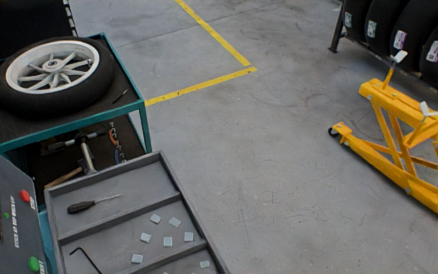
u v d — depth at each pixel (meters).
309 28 3.147
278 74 2.706
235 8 3.551
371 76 2.588
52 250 0.839
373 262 1.622
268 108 2.442
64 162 2.024
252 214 1.862
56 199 0.930
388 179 1.936
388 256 1.634
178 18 3.515
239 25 3.299
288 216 1.835
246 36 3.147
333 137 2.195
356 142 2.033
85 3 3.983
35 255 0.617
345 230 1.749
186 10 3.622
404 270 1.584
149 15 3.622
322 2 3.484
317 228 1.772
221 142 2.254
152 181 0.941
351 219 1.788
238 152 2.180
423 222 1.738
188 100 2.589
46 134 1.503
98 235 0.841
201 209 1.912
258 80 2.677
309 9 3.401
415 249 1.647
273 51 2.937
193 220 0.837
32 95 1.537
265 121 2.353
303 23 3.219
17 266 0.550
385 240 1.691
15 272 0.537
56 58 1.916
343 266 1.623
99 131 1.225
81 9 3.879
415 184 1.795
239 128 2.329
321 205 1.863
